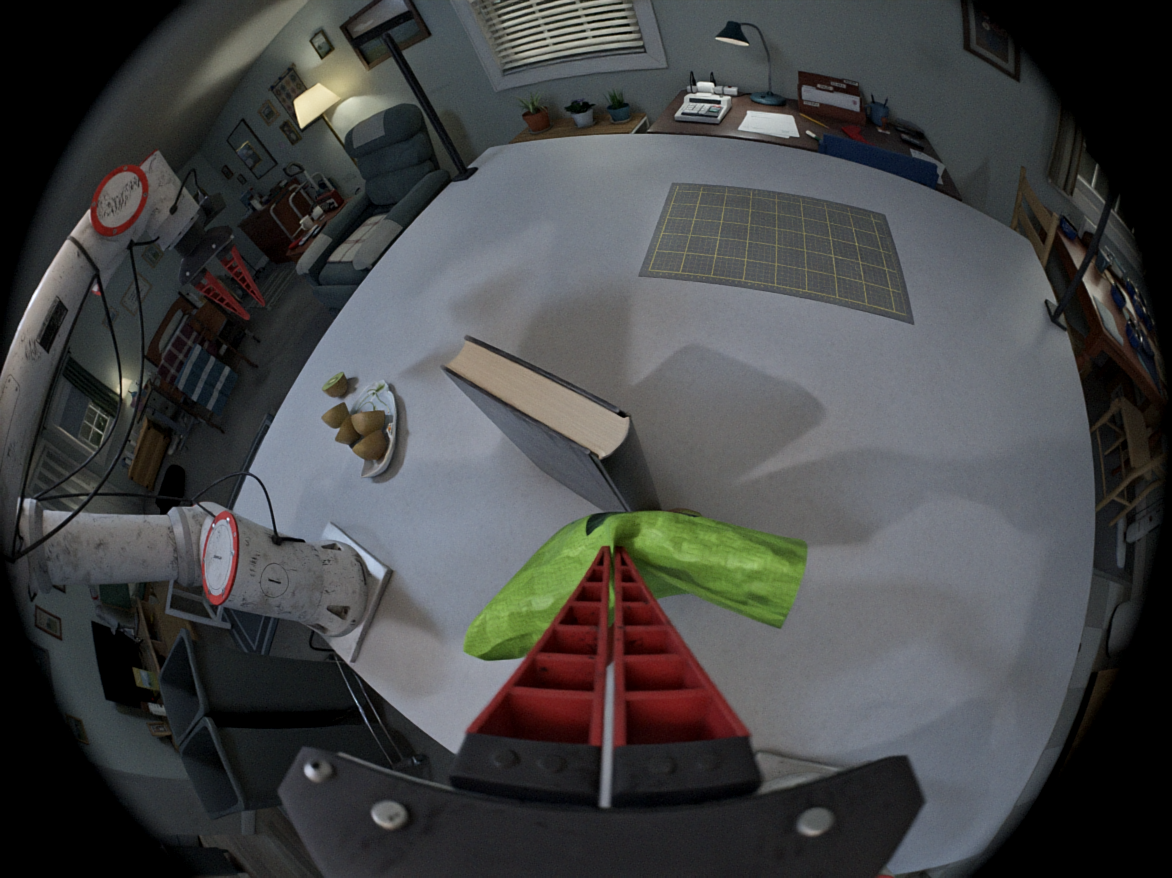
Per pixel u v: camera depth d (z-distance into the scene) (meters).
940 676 0.252
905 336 0.434
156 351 2.848
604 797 0.311
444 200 0.939
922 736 0.225
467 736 0.062
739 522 0.412
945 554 0.312
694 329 0.533
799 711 0.302
